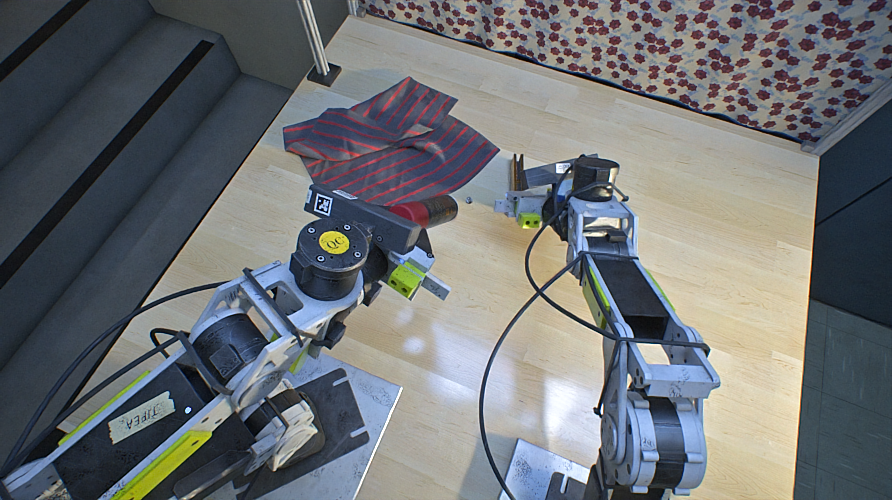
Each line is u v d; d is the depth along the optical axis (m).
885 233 1.228
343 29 1.161
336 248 0.411
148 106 1.497
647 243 0.915
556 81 1.092
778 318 0.852
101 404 0.782
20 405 1.276
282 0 1.378
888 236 1.232
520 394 0.793
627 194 0.962
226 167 1.610
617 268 0.563
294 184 0.968
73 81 1.500
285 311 0.452
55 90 1.458
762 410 0.784
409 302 0.861
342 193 0.502
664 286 0.877
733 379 0.805
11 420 1.260
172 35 1.635
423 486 0.733
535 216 0.759
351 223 0.446
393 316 0.850
